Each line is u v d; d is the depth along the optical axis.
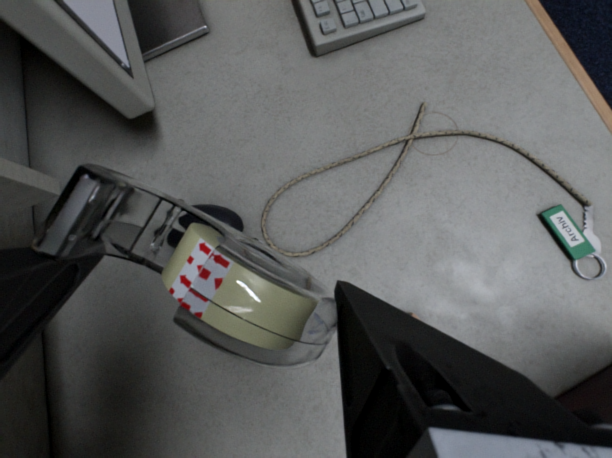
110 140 0.413
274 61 0.398
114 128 0.416
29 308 0.073
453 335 0.296
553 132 0.322
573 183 0.308
